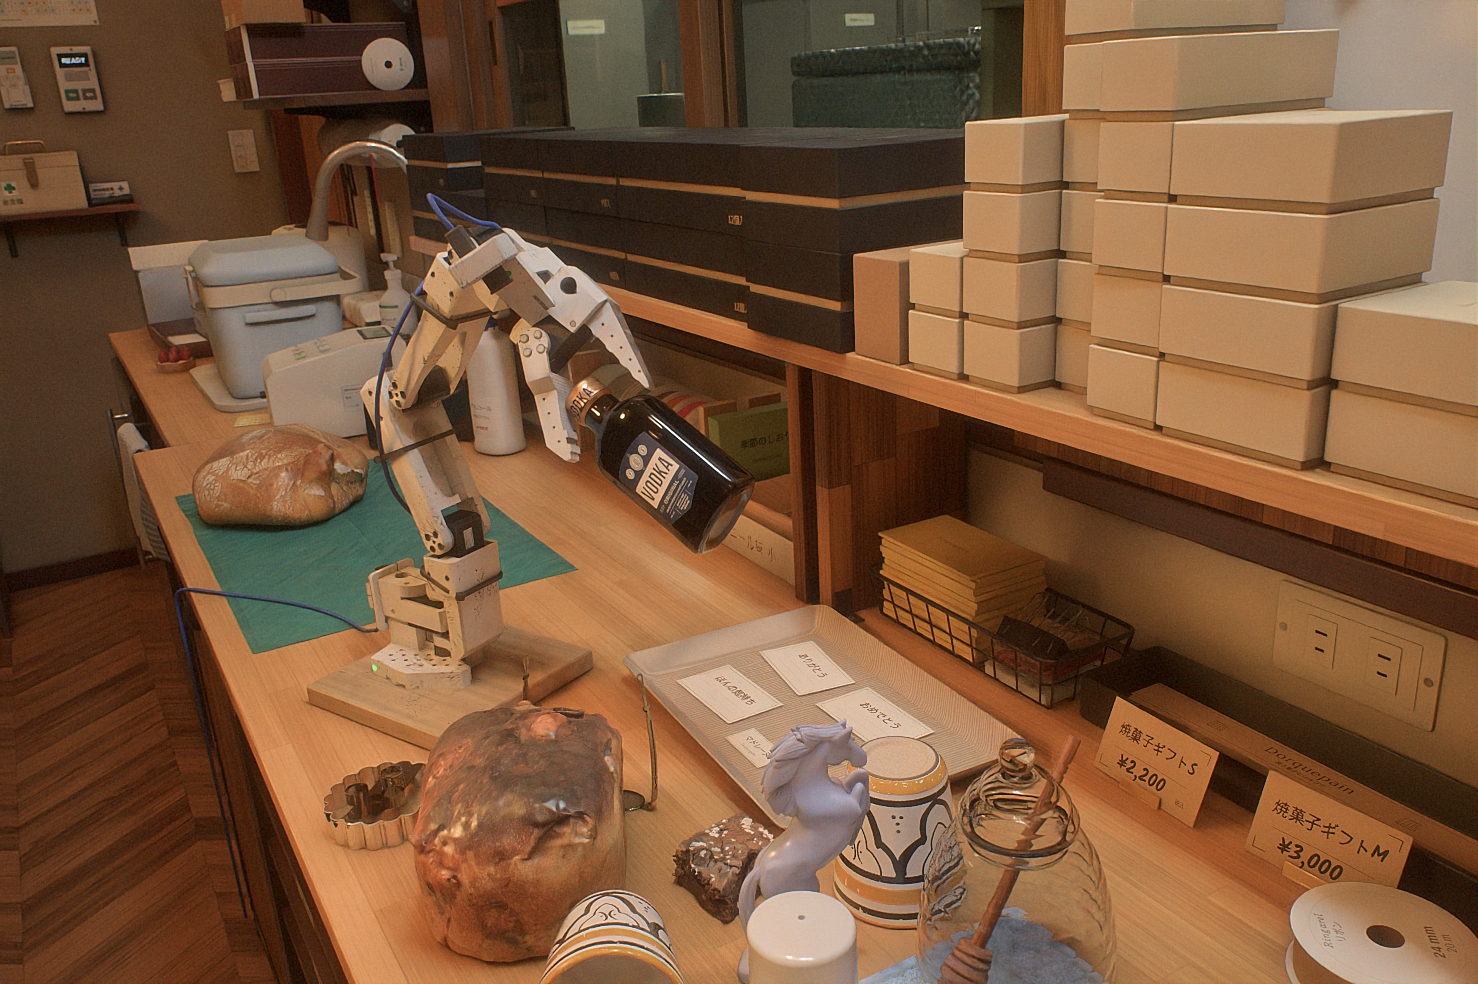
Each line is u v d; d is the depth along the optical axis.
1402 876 0.688
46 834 2.339
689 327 1.075
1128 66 0.614
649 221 1.117
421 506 0.917
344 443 1.478
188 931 2.039
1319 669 0.844
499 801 0.673
